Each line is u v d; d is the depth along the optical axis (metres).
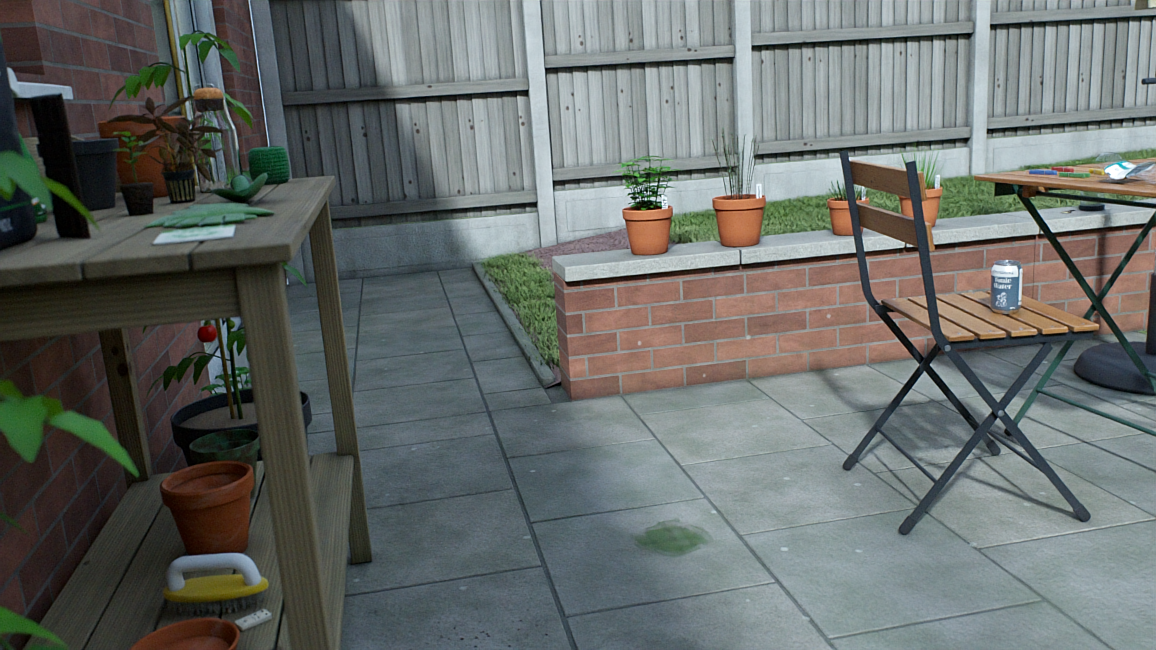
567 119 5.994
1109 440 2.602
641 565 2.083
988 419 2.094
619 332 3.217
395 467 2.744
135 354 2.395
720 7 6.039
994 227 3.386
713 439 2.800
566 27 5.879
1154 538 2.054
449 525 2.342
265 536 1.732
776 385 3.262
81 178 1.541
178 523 1.617
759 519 2.266
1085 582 1.898
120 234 1.197
